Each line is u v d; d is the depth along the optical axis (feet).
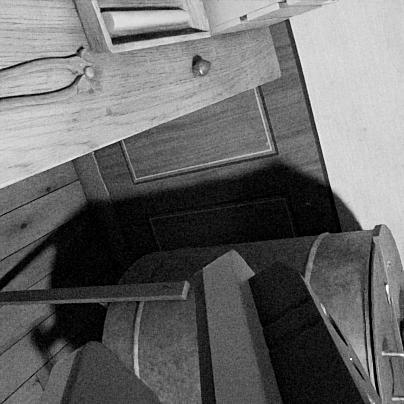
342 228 3.699
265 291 0.189
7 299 3.472
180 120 4.010
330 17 3.156
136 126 1.644
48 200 4.418
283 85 3.485
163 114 1.811
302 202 3.774
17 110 1.195
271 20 2.561
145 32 1.735
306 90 3.421
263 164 3.807
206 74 2.070
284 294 0.179
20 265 4.036
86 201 4.867
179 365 2.527
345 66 3.232
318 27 3.216
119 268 5.029
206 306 0.182
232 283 0.184
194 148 4.052
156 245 4.681
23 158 1.191
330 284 2.244
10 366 3.804
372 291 2.084
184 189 4.265
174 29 1.933
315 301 0.170
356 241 2.433
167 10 1.804
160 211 4.492
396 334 2.455
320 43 3.251
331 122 3.425
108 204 4.748
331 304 2.178
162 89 1.831
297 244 2.646
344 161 3.490
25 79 1.232
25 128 1.210
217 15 2.123
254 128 3.724
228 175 3.997
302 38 3.294
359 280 2.179
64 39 1.383
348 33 3.143
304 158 3.626
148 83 1.750
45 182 4.416
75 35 1.429
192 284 2.711
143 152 4.321
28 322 4.023
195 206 4.279
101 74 1.479
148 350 2.654
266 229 4.025
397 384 2.301
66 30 1.396
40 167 1.236
